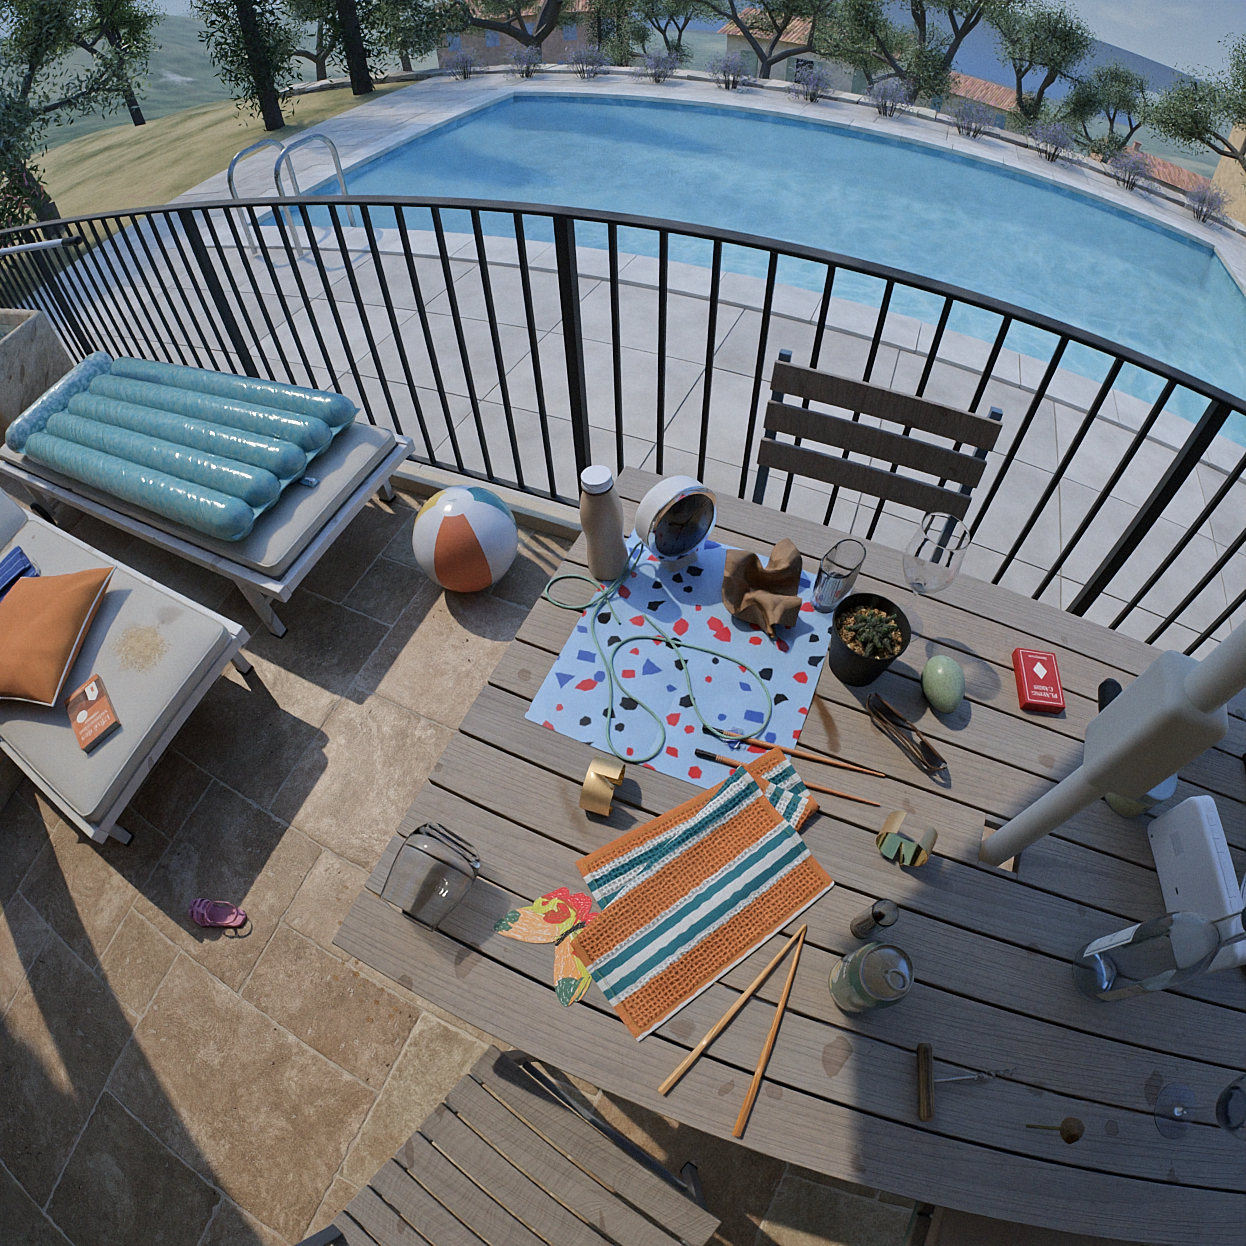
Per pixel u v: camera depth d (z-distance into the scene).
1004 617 0.927
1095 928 0.666
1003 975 0.647
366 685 1.739
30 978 1.235
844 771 0.800
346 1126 1.130
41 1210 0.905
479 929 0.700
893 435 1.118
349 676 1.756
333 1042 1.231
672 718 0.845
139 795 1.545
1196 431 0.953
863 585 0.962
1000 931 0.676
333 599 1.908
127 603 1.468
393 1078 1.195
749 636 0.913
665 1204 0.736
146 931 1.340
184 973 1.291
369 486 1.752
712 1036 0.626
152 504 1.559
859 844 0.747
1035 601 0.943
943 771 0.794
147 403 1.835
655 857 0.733
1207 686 0.397
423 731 1.661
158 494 1.541
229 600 1.918
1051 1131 0.541
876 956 0.573
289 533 1.584
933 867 0.726
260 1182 1.042
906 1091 0.587
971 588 0.958
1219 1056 0.552
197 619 1.439
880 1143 0.558
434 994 0.658
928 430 1.084
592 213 1.166
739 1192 1.067
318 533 1.663
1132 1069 0.565
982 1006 0.630
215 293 1.742
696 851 0.738
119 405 1.803
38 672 1.235
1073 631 0.910
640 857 0.744
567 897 0.720
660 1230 0.716
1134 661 0.877
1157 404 0.956
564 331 1.418
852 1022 0.633
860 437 1.146
